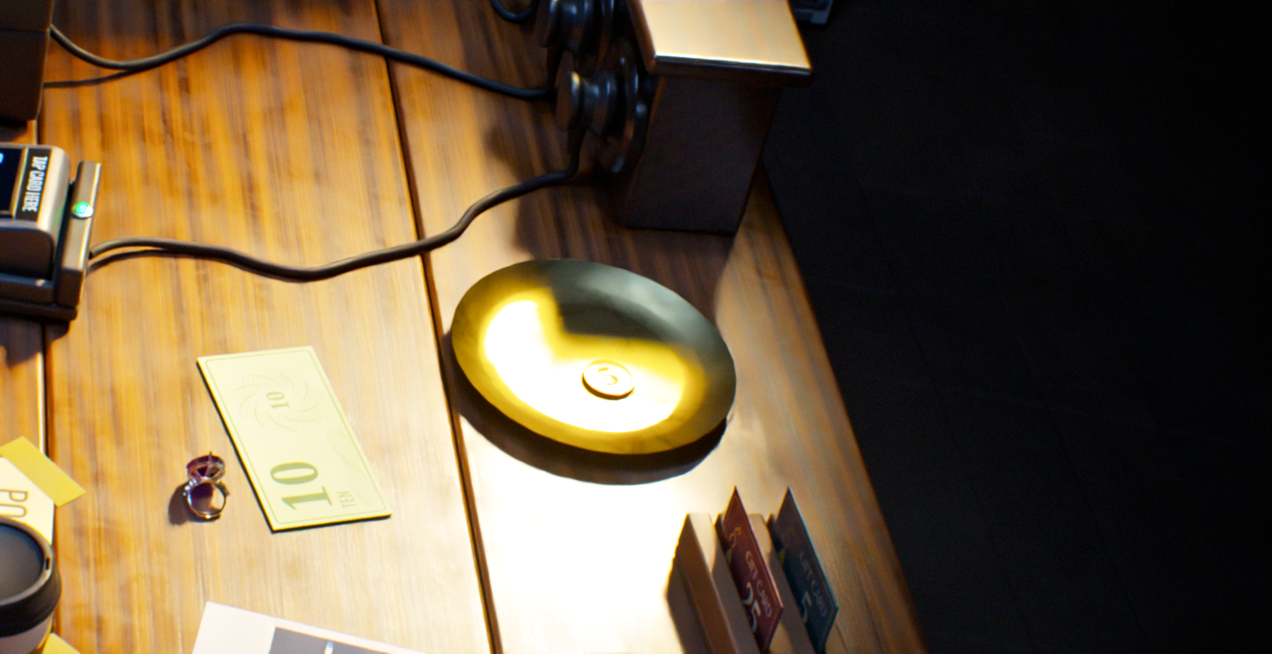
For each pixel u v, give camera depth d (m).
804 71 1.674
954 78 3.700
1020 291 3.371
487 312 1.645
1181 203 3.577
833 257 3.353
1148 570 3.031
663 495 1.563
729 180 1.729
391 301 1.647
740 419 1.625
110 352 1.567
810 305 1.720
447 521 1.515
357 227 1.693
